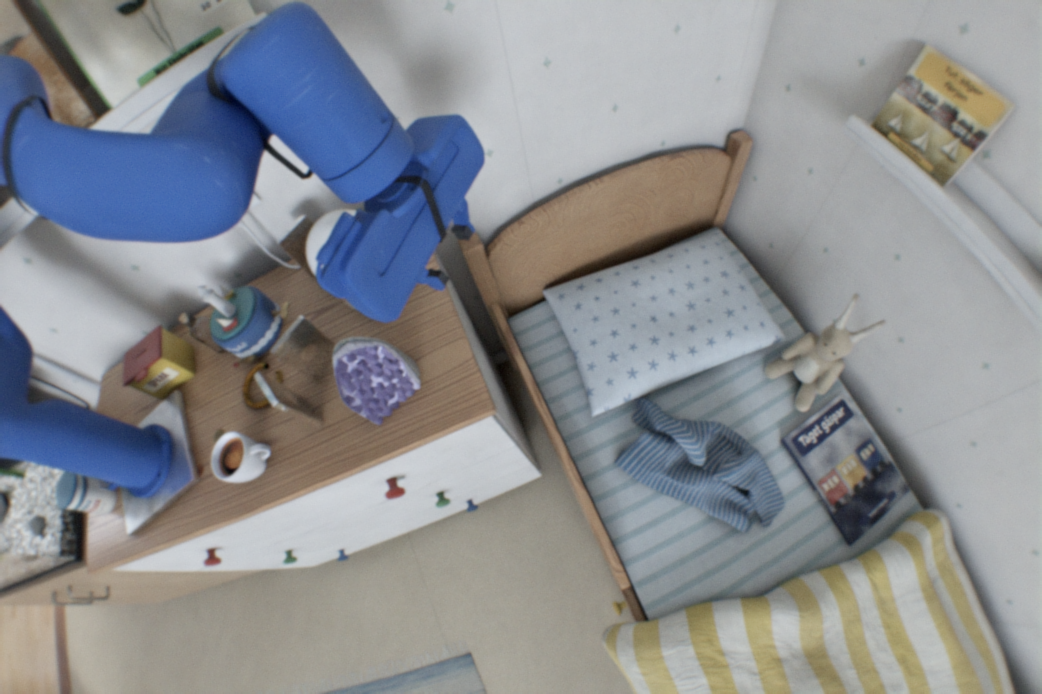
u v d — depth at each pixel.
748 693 0.534
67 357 0.576
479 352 0.788
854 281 0.732
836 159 0.647
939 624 0.468
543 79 0.595
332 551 0.944
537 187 0.796
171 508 0.479
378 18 0.426
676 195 0.918
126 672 0.980
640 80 0.658
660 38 0.593
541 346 0.996
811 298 0.889
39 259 0.419
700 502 0.753
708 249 0.954
